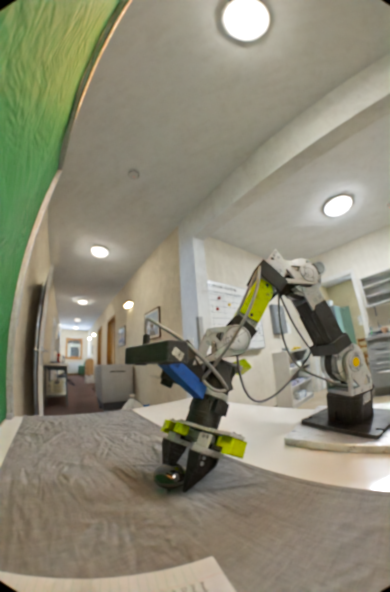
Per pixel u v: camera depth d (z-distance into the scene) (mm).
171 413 596
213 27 533
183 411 616
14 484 138
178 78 850
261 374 2585
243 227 2582
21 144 242
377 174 1507
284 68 750
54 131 393
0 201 250
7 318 440
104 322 6005
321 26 420
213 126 1228
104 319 6059
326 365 335
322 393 2923
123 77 788
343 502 118
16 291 494
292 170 1262
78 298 4904
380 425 220
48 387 3722
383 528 63
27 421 385
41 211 603
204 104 1049
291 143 1151
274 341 2994
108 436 383
